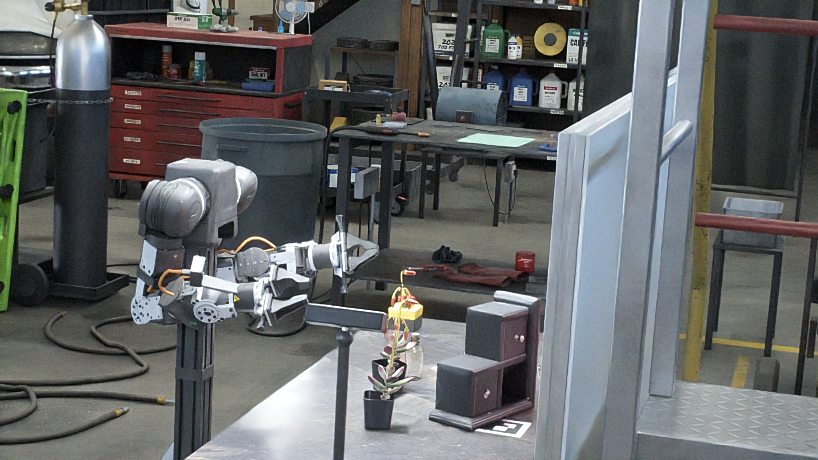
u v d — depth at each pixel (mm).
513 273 7000
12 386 5606
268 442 2861
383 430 2969
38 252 7255
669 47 1901
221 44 9252
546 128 12282
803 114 17191
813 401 2556
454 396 3027
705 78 2740
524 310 3115
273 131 7624
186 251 3184
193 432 3247
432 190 10477
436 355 3527
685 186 2464
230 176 3167
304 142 7151
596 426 2539
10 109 6658
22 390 5562
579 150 2162
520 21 12198
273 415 3022
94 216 6916
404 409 3109
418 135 6753
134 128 9505
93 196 6894
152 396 5588
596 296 2379
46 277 6839
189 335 3203
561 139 2167
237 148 7035
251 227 7150
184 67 9921
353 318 2331
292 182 7150
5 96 6738
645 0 1882
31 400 5463
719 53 9900
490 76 11968
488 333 3077
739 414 2460
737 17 2412
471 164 12008
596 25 10063
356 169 9505
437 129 7094
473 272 7064
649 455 2017
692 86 2436
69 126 6814
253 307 2902
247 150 7066
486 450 2886
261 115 9261
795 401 2550
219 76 9865
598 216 2309
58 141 6861
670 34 1896
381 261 7231
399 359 3476
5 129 6724
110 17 10007
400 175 9621
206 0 12572
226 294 2937
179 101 9392
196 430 3235
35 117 7038
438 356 3519
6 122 6723
